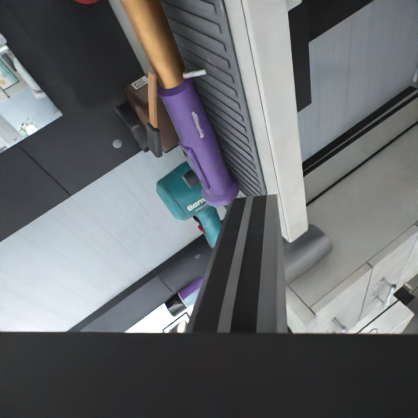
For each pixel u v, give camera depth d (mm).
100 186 596
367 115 942
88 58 432
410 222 702
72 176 524
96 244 678
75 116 469
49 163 490
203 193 374
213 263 62
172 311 809
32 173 486
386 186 775
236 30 186
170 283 869
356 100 867
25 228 566
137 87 408
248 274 57
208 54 229
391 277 837
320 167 872
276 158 257
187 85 257
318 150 915
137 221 701
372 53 785
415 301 1942
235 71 212
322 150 908
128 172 611
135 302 835
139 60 459
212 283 56
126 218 679
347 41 714
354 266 680
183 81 256
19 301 659
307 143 865
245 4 165
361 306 856
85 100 463
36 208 524
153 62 240
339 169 849
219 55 218
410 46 851
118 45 442
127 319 863
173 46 237
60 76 427
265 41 185
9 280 614
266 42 186
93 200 607
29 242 587
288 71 208
